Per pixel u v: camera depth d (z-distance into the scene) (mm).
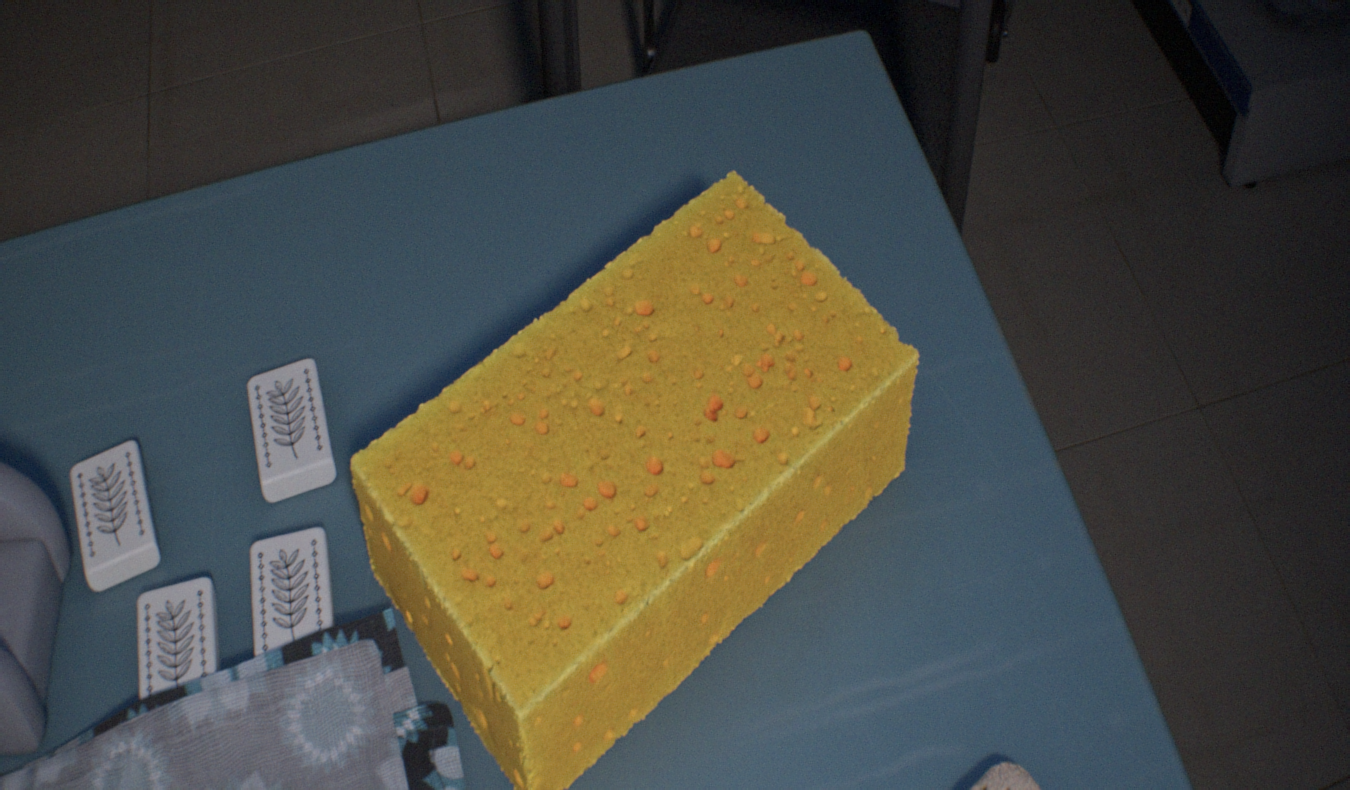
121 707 391
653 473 384
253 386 442
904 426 417
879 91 524
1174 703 1420
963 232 1785
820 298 415
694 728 386
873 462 414
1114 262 1754
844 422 390
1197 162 1852
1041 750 379
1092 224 1791
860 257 479
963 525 420
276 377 444
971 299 468
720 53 1757
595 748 377
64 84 1990
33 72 2009
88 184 1871
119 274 483
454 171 505
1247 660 1443
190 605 399
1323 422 1611
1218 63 1774
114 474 424
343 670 389
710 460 383
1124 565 1513
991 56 1928
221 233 492
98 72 2000
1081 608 403
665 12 2030
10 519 390
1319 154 1818
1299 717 1403
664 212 492
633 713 384
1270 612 1473
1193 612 1478
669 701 391
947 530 419
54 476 436
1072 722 384
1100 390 1644
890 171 501
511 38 2006
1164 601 1487
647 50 1778
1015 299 1723
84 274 483
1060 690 389
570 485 382
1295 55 1752
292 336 465
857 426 395
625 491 378
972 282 472
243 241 489
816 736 384
